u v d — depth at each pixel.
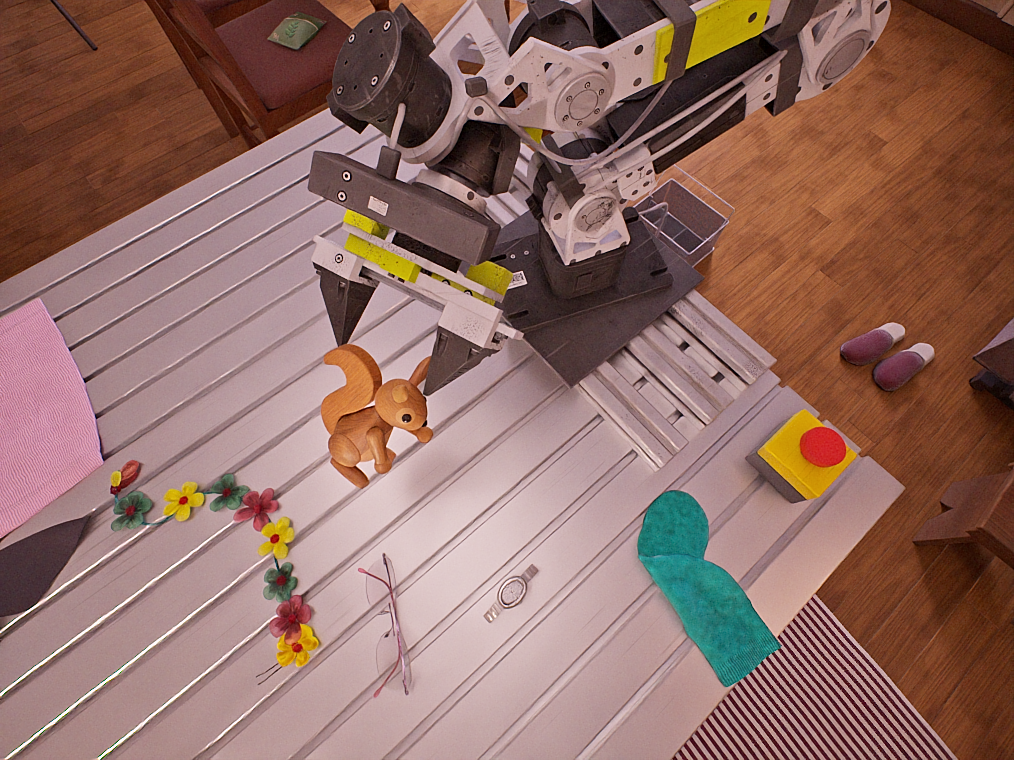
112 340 0.611
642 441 0.507
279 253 0.661
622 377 0.536
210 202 0.700
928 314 1.587
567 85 0.304
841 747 1.126
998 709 1.155
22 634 0.479
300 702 0.452
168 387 0.584
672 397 0.552
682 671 0.457
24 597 0.489
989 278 1.639
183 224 0.684
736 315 1.597
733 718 1.152
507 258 0.583
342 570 0.509
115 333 0.615
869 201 1.781
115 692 0.458
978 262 1.666
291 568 0.494
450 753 0.435
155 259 0.661
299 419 0.565
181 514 0.515
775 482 0.515
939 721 1.147
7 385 0.585
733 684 0.452
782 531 0.506
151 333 0.614
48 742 0.443
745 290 1.636
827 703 1.161
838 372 1.510
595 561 0.508
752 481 0.528
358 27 0.289
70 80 2.125
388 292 0.633
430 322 0.614
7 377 0.589
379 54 0.273
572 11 0.317
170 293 0.638
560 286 0.539
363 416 0.392
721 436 0.548
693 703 0.447
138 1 2.351
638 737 0.437
